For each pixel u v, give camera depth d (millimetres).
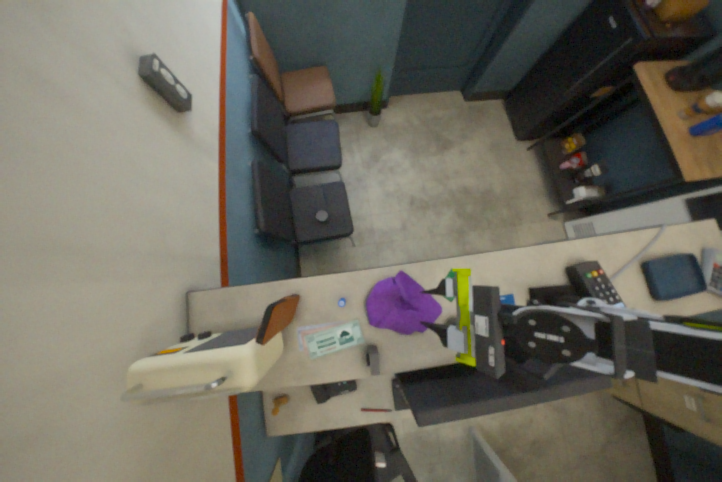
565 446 1303
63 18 258
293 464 840
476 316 219
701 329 141
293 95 1206
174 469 338
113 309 291
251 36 868
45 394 206
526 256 446
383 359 412
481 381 382
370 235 1546
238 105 806
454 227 1556
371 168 1634
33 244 215
